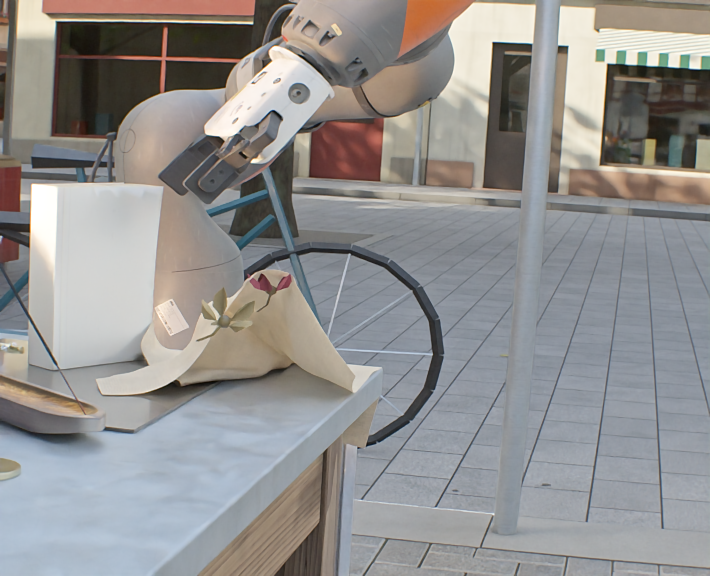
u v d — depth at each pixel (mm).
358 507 3415
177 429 936
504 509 3224
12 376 1069
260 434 936
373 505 3440
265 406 1028
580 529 3301
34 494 753
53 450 856
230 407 1017
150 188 1146
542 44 3036
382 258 3957
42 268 1099
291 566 1187
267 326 1177
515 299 3151
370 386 1161
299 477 1079
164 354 1192
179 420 964
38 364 1115
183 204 1821
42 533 683
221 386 1095
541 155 3078
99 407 896
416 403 3976
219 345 1126
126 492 771
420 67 1550
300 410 1021
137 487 783
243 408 1017
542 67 3045
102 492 768
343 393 1093
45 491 761
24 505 731
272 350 1150
